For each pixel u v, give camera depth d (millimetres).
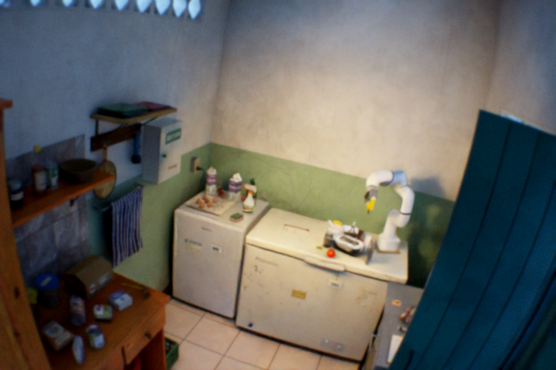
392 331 1793
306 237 2668
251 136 3119
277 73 2899
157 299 1790
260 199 3199
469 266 1113
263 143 3106
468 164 1037
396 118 2723
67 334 1358
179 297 3041
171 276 3101
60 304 1566
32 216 1227
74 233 1800
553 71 1247
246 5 2799
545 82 1342
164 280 2988
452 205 2769
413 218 2901
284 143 3052
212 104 3089
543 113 1351
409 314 1941
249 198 2863
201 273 2883
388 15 2505
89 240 1960
